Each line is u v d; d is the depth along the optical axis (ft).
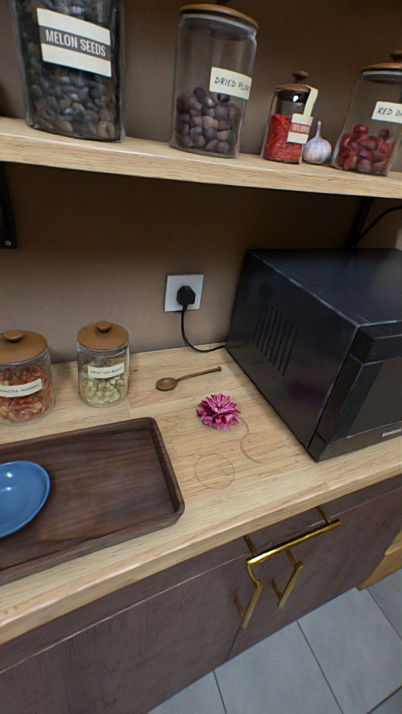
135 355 2.610
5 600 1.272
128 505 1.593
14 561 1.355
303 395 1.975
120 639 1.944
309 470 1.936
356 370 1.614
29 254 1.993
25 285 2.072
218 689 3.256
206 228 2.363
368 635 3.767
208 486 1.755
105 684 2.170
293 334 2.000
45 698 1.896
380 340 1.526
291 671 3.428
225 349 2.864
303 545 2.446
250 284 2.365
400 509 2.975
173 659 2.492
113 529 1.496
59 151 1.150
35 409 1.918
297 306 1.944
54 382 2.235
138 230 2.177
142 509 1.586
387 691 3.447
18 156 1.115
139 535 1.489
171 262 2.388
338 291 1.913
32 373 1.996
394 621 3.914
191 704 3.153
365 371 1.615
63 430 1.922
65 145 1.149
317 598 3.378
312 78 2.144
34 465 1.600
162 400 2.236
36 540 1.423
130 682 2.342
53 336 2.315
